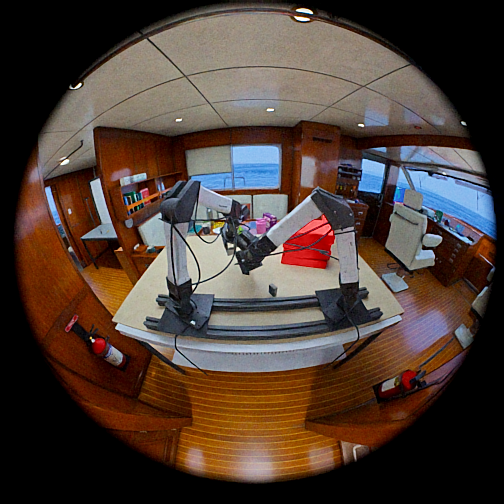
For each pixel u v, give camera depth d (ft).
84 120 1.430
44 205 0.836
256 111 4.211
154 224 5.337
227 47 1.035
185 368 3.091
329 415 1.756
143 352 2.923
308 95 2.671
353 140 6.349
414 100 1.148
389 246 4.996
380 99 1.798
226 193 8.160
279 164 7.329
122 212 3.572
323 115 4.000
